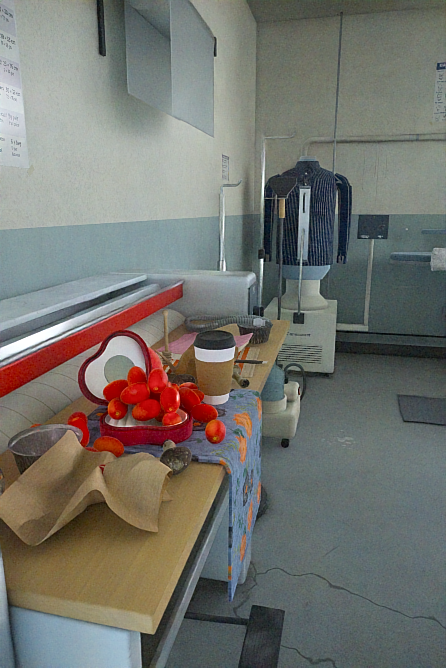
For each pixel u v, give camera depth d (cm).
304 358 374.2
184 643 146.0
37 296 108.0
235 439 66.1
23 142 117.6
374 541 190.7
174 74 216.5
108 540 46.5
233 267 360.3
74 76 137.9
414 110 383.5
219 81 292.1
